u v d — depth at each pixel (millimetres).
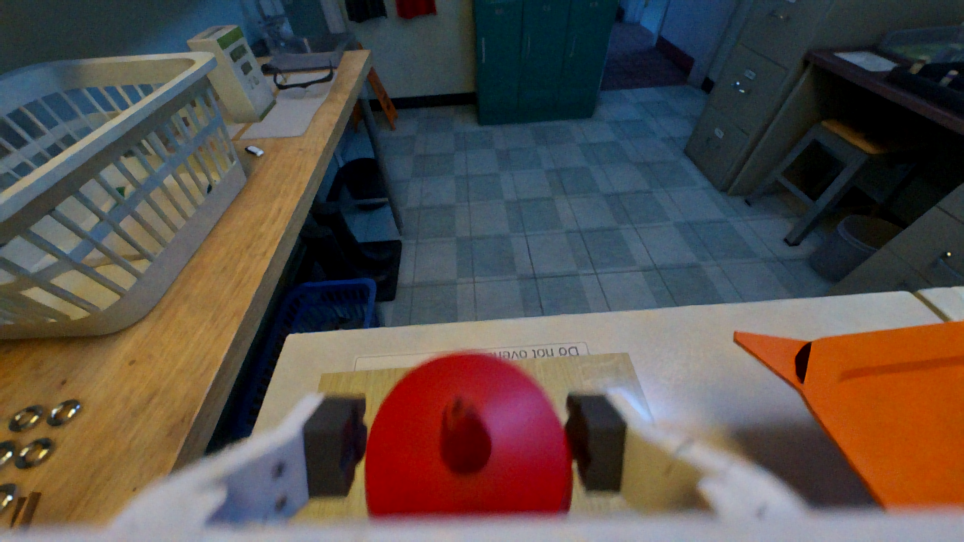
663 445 67
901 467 172
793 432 277
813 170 1875
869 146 1381
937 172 1487
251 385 1081
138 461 360
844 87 1533
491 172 2268
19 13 659
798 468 260
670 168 2199
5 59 634
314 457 74
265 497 66
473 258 1756
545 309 1526
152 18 945
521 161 2339
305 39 1587
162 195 655
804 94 1548
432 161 2396
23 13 665
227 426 993
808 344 218
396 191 2178
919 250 1148
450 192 2143
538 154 2388
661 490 68
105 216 418
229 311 486
